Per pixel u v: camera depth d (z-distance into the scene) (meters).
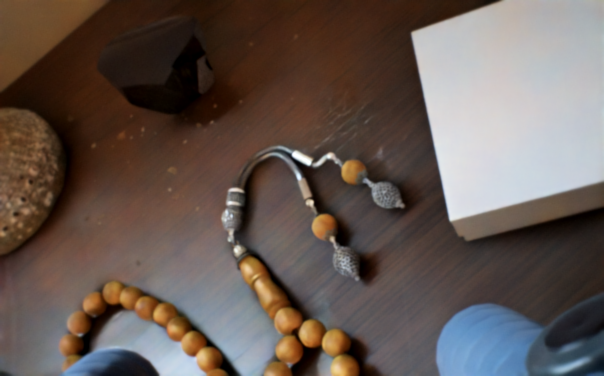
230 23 0.382
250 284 0.289
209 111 0.357
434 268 0.270
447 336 0.114
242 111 0.348
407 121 0.307
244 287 0.299
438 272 0.268
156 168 0.352
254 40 0.368
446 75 0.285
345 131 0.317
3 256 0.366
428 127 0.301
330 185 0.307
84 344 0.318
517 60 0.275
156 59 0.334
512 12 0.287
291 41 0.357
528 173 0.251
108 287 0.315
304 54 0.349
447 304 0.261
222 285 0.304
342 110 0.323
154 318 0.300
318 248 0.294
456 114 0.275
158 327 0.307
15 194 0.357
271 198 0.316
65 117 0.399
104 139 0.377
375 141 0.308
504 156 0.258
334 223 0.289
